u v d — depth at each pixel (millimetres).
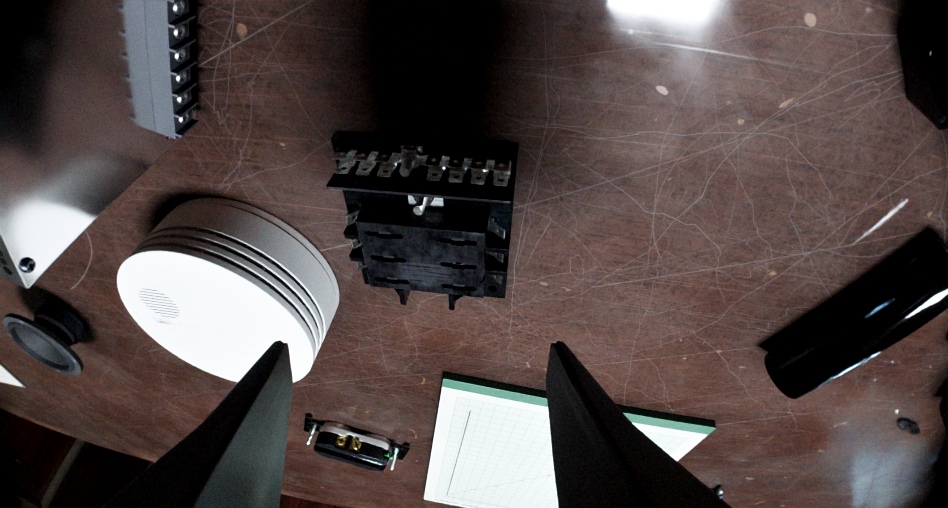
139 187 246
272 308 228
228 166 227
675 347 276
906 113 156
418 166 199
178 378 415
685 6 148
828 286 225
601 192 207
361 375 354
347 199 224
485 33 166
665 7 150
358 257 236
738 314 249
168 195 247
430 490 500
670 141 185
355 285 278
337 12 167
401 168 189
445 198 214
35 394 554
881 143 167
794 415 313
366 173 200
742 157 184
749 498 427
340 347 330
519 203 218
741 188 194
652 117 179
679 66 163
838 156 175
